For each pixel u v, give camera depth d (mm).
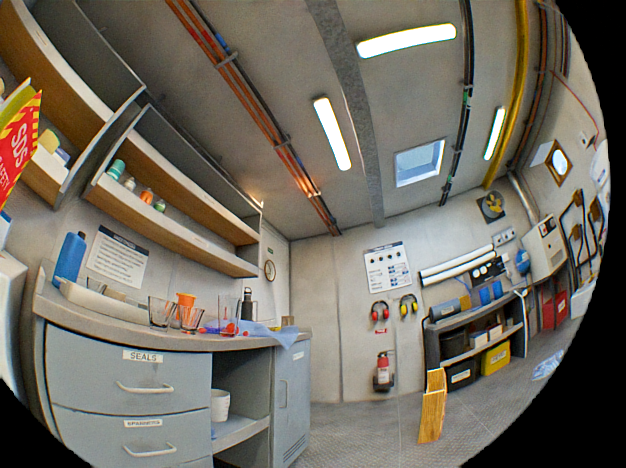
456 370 719
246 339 543
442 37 629
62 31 400
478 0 377
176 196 1060
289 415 533
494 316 882
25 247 319
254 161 1498
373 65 895
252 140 1342
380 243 2041
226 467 244
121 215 737
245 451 338
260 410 491
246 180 1672
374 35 762
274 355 653
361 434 547
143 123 962
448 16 555
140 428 130
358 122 1088
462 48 670
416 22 650
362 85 905
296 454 387
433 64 812
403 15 641
